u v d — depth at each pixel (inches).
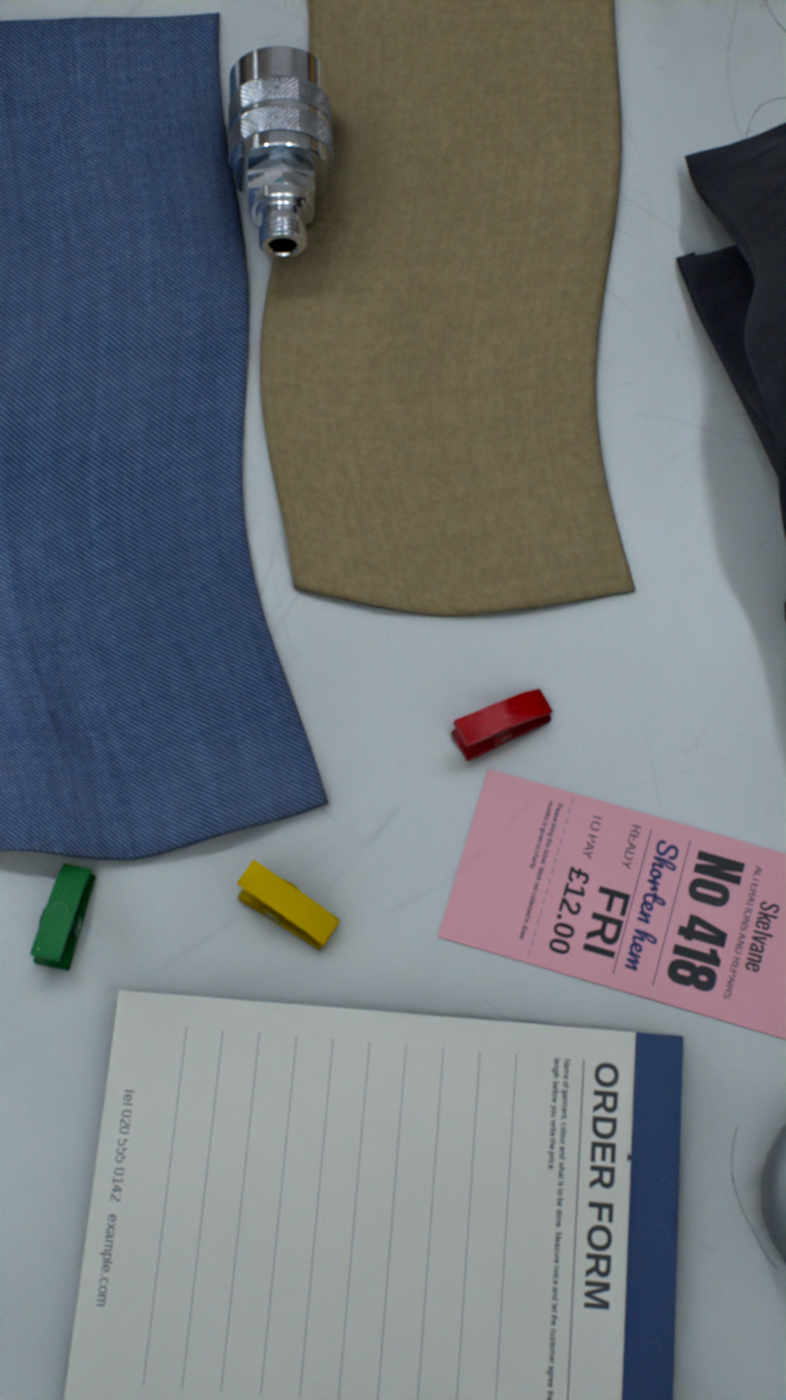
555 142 25.65
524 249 25.10
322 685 23.22
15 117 25.68
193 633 23.37
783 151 23.66
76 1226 21.18
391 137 25.66
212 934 22.23
